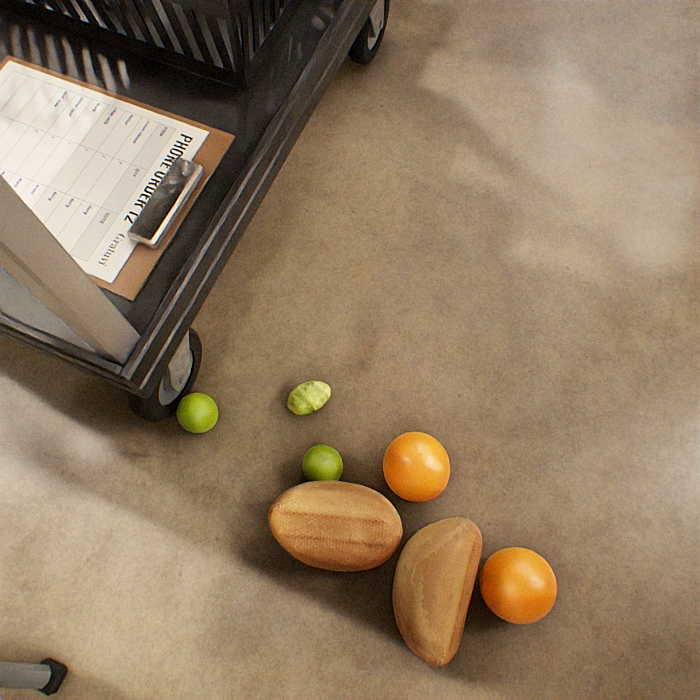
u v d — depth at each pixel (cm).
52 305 42.7
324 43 65.6
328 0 72.3
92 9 71.3
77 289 42.3
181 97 66.8
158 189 60.1
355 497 62.8
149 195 61.4
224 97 66.8
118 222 60.2
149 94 67.0
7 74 67.6
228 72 64.7
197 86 67.4
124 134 64.3
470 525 61.0
